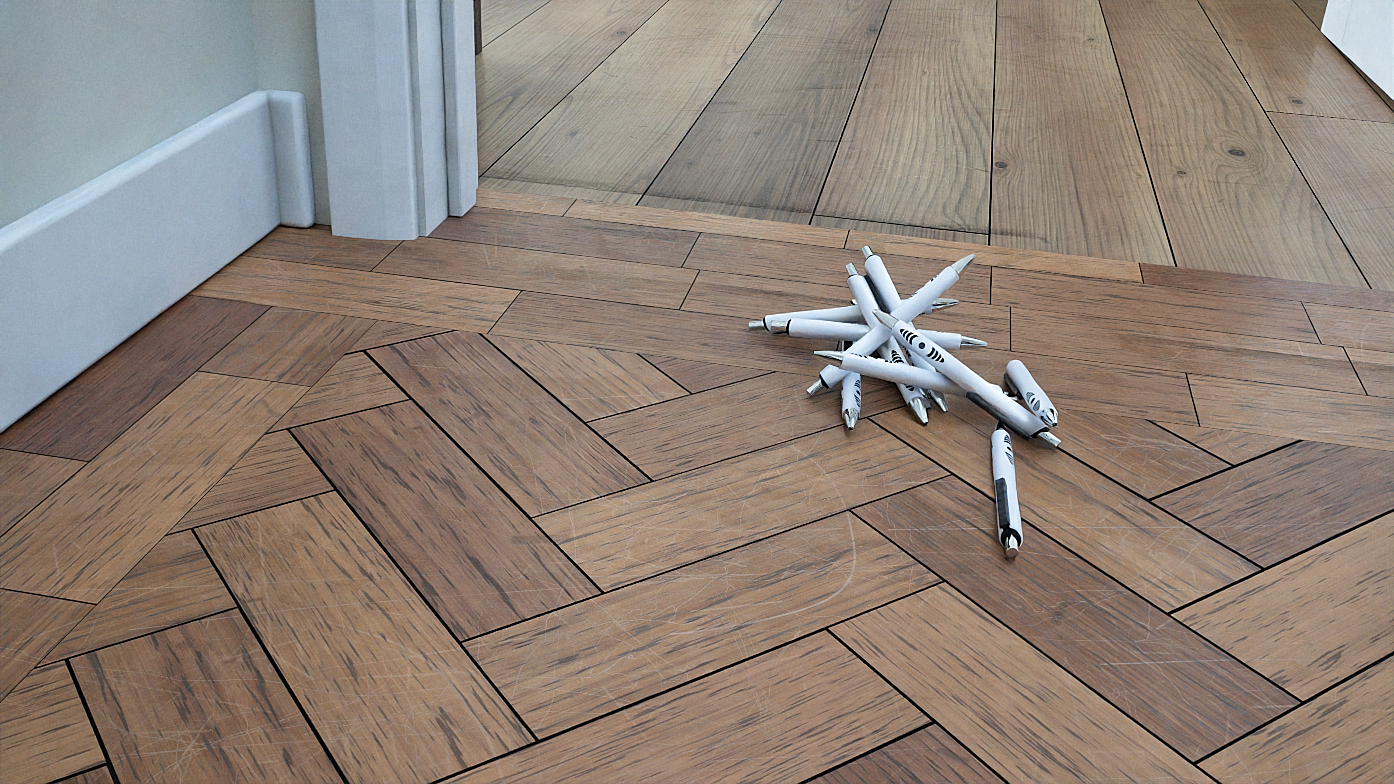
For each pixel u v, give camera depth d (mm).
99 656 613
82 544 688
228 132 975
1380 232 1183
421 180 1051
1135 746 593
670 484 764
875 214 1163
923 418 837
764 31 1735
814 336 900
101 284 849
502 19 1727
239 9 1001
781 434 821
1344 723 612
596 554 701
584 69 1534
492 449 789
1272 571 716
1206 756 592
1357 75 1677
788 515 742
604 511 737
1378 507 778
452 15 1037
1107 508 764
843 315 926
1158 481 792
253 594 658
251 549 691
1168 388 899
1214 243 1140
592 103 1417
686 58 1598
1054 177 1274
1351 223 1200
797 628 655
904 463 797
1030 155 1330
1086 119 1450
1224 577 710
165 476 747
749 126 1371
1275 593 699
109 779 547
